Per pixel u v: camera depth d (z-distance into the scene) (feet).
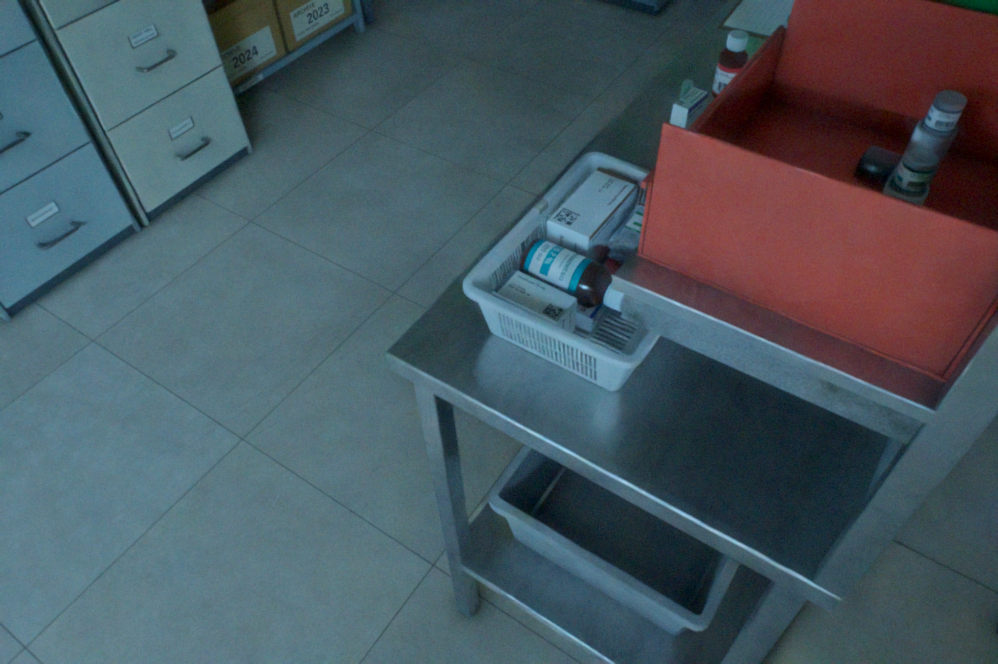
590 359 2.921
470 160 8.503
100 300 7.200
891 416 1.724
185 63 7.423
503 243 2.969
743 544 2.418
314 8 9.690
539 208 3.103
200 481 5.854
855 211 1.523
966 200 2.055
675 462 2.622
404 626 5.067
